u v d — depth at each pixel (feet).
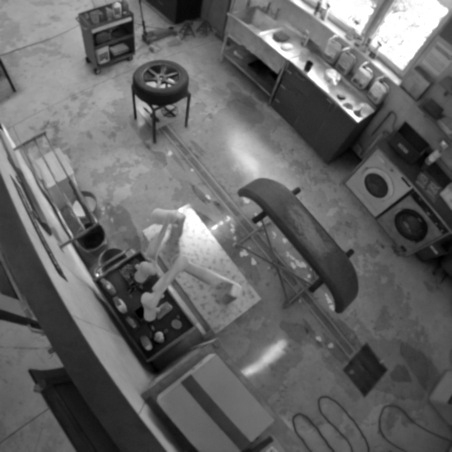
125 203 11.241
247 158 12.917
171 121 12.271
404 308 11.159
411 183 10.047
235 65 15.412
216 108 13.857
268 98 14.683
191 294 7.680
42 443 7.524
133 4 16.888
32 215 4.568
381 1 9.455
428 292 11.624
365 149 13.511
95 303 6.105
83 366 2.869
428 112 9.354
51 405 4.515
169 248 8.090
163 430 3.388
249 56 14.941
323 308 10.712
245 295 7.876
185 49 15.435
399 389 9.756
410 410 9.467
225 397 3.377
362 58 11.047
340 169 13.512
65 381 5.410
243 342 9.833
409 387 9.828
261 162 12.944
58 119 12.375
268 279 10.875
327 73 11.769
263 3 13.194
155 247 5.929
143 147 12.376
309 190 12.739
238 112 13.956
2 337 8.555
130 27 12.977
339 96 11.086
